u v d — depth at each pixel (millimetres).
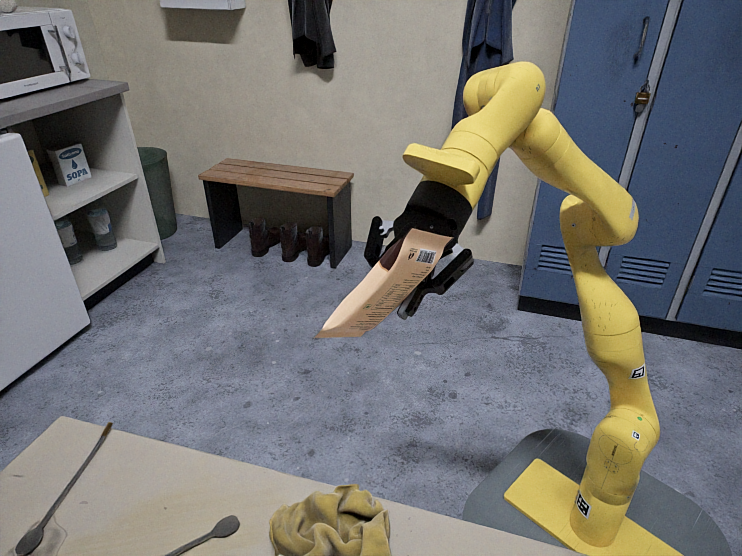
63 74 2095
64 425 808
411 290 570
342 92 2484
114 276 2369
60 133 2452
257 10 2414
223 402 1849
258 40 2485
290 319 2267
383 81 2396
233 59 2574
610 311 874
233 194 2856
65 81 2108
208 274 2592
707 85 1635
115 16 2660
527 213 2500
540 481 1214
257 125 2719
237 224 2947
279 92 2586
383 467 1611
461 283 2510
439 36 2225
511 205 2505
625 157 1813
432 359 2039
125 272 2515
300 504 665
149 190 2726
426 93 2362
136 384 1930
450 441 1696
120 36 2709
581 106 1773
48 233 1921
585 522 1066
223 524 656
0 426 1767
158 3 2551
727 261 1884
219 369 1996
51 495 705
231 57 2573
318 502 655
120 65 2797
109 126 2341
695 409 1816
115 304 2373
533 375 1960
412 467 1611
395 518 671
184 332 2193
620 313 872
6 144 1721
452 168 562
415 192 616
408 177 2599
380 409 1816
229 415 1796
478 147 615
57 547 644
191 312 2316
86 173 2367
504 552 634
